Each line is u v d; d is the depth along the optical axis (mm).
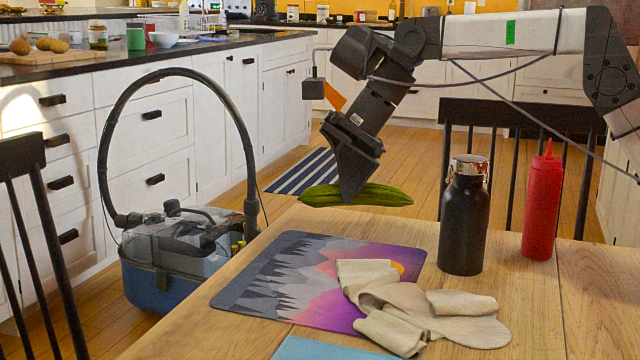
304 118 4803
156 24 4093
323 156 4664
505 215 3518
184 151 3078
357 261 986
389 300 840
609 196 2956
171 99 2908
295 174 4181
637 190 2391
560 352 775
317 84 843
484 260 1041
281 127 4351
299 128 4718
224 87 3431
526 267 1018
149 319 2309
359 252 1053
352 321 831
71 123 2272
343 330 808
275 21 6058
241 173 3763
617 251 1093
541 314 867
